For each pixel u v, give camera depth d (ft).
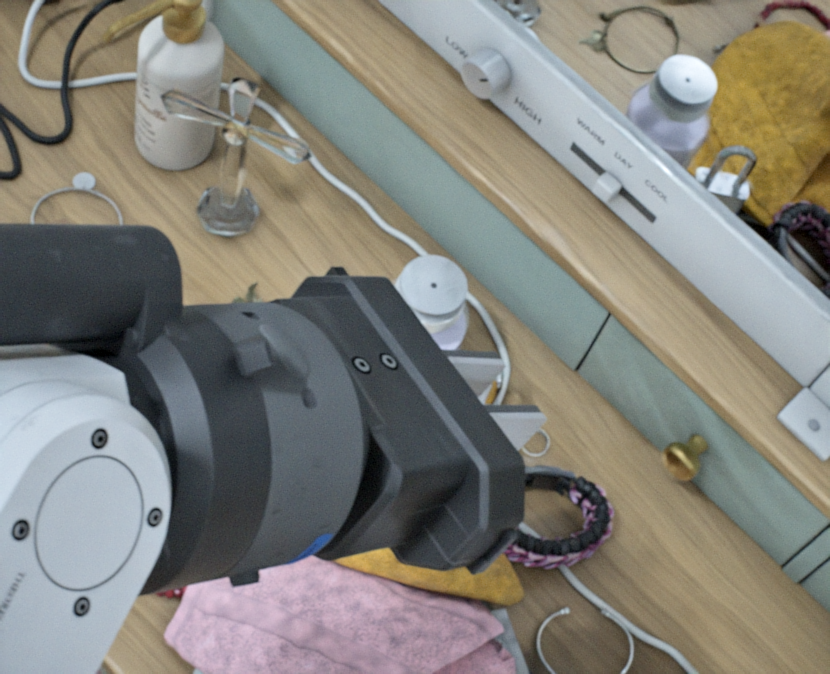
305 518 1.548
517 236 3.275
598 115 3.063
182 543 1.437
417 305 3.071
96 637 1.280
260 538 1.511
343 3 3.367
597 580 3.214
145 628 2.997
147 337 1.444
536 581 3.190
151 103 3.295
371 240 3.509
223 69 3.663
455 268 3.127
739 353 3.119
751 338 3.141
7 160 3.441
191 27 3.133
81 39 3.634
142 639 2.985
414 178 3.438
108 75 3.598
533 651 3.116
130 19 3.026
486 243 3.382
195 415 1.423
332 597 2.865
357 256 3.483
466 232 3.415
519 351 3.441
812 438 3.035
